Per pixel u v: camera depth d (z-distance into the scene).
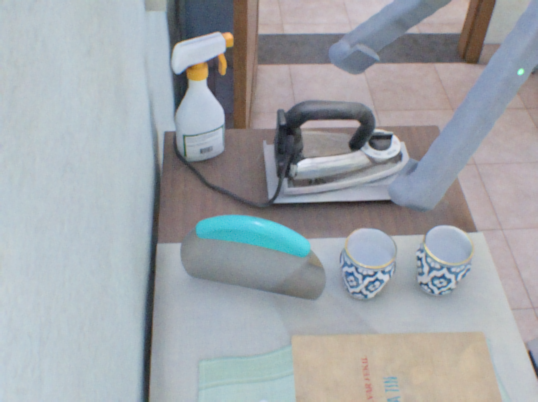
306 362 0.849
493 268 0.976
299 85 2.574
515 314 1.866
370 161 1.046
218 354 0.856
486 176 2.259
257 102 2.491
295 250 0.827
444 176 0.628
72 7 0.491
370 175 1.069
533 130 2.443
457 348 0.870
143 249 0.910
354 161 1.039
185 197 1.063
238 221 0.820
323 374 0.837
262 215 1.043
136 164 0.861
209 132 1.082
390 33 0.748
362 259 0.949
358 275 0.875
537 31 0.572
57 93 0.439
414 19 0.726
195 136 1.076
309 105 0.983
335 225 1.034
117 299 0.667
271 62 2.674
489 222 2.111
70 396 0.445
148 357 0.921
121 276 0.700
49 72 0.419
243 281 0.920
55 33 0.436
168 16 1.530
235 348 0.863
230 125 2.393
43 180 0.398
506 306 0.929
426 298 0.929
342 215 1.049
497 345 0.879
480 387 0.831
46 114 0.409
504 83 0.591
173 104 1.635
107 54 0.649
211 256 0.893
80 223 0.502
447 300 0.928
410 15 0.720
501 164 2.305
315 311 0.909
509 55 0.586
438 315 0.910
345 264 0.886
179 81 1.930
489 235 2.072
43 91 0.403
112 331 0.629
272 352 0.858
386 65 2.692
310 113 0.983
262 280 0.908
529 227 2.102
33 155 0.377
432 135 1.193
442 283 0.898
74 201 0.483
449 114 2.487
